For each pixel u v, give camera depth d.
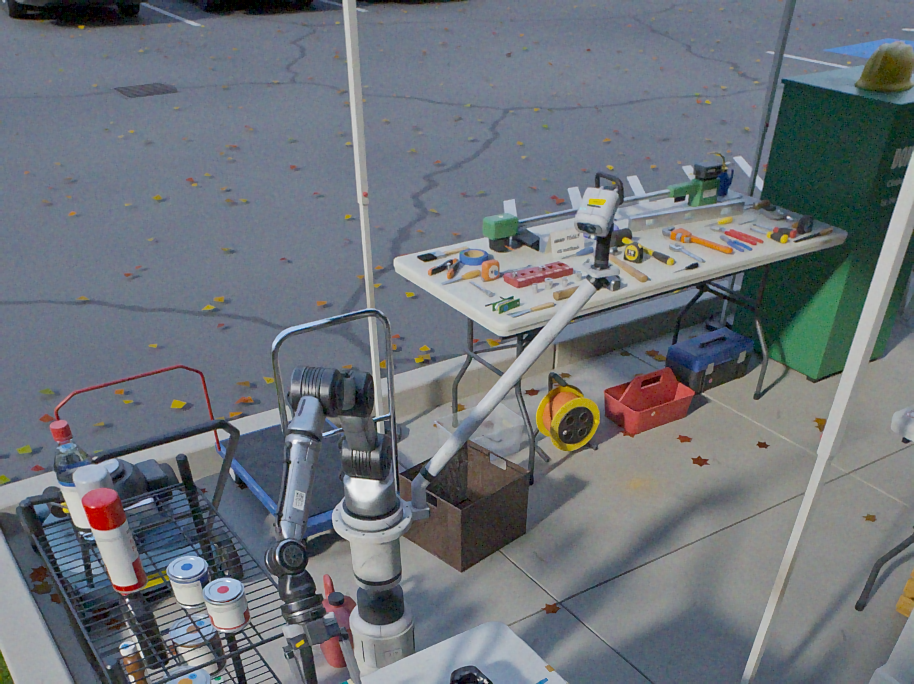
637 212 3.748
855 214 3.666
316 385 1.358
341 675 2.742
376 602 1.978
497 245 3.338
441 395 4.011
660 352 4.446
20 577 2.882
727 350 4.058
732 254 3.385
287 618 1.344
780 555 3.211
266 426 3.616
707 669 2.773
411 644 2.087
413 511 1.893
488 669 1.709
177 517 2.468
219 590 1.544
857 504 3.455
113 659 1.420
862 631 2.909
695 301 4.160
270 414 3.689
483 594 3.042
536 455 3.720
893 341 4.569
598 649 2.838
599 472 3.623
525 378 4.234
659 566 3.162
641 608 2.990
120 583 1.633
